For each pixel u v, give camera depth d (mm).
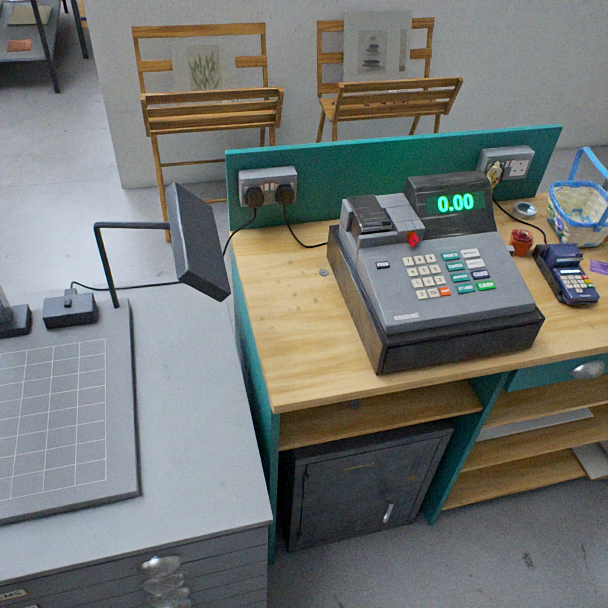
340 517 1749
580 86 3527
